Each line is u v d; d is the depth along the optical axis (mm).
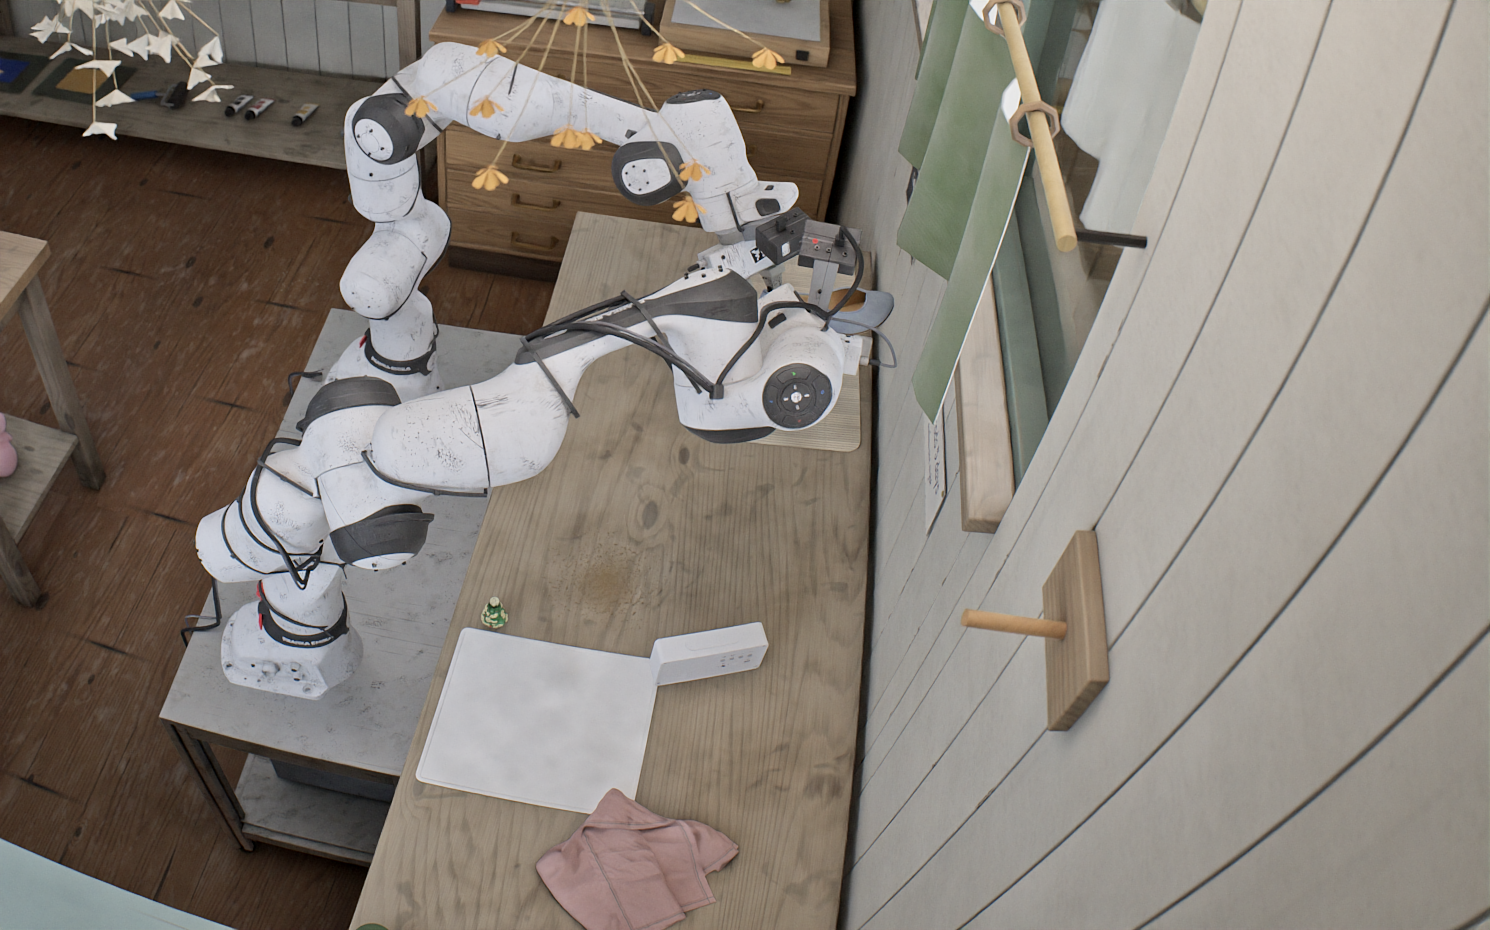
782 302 1257
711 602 1572
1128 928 475
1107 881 532
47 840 1854
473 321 3233
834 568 1614
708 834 1229
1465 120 370
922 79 1404
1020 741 789
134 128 3602
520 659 1490
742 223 1492
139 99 3719
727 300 1179
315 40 3908
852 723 1385
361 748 1531
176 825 1933
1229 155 646
